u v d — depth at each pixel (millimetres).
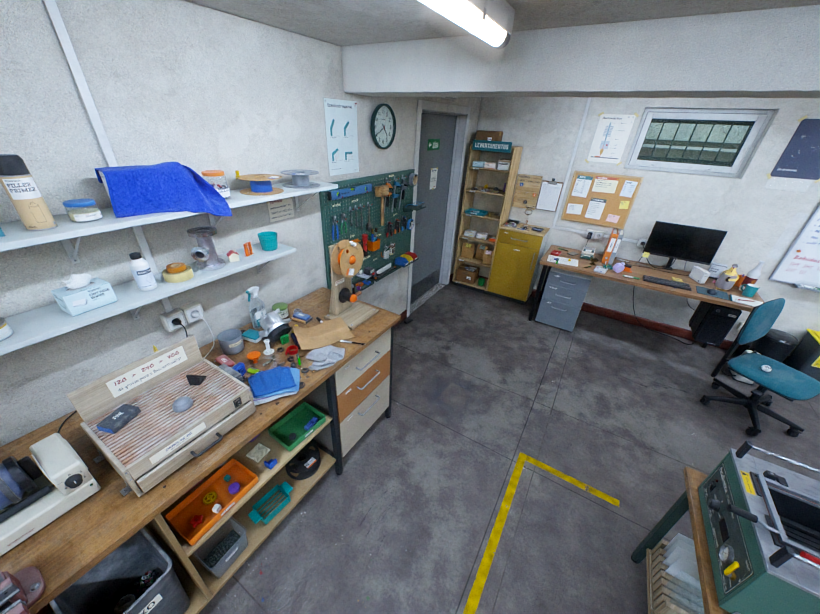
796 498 1027
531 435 2346
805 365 2883
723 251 3085
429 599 1516
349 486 1967
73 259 1156
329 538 1719
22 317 1065
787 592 847
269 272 1900
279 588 1530
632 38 1232
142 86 1178
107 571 1272
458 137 3583
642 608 1520
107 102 1114
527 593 1551
